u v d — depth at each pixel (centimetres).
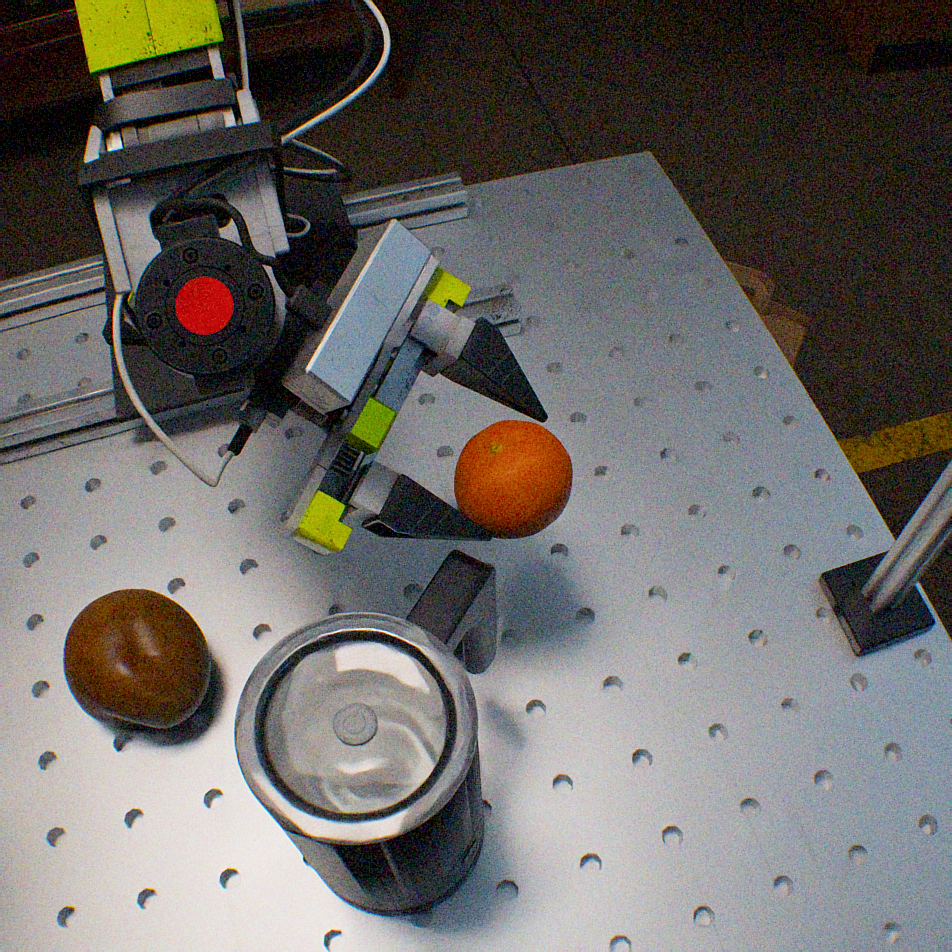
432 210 81.5
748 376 72.5
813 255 195.4
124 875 52.7
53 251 199.9
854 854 53.8
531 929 51.0
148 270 37.2
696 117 221.9
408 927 51.2
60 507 66.8
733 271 141.3
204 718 59.1
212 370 38.3
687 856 53.1
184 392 67.8
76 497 67.3
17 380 73.5
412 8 251.3
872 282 191.1
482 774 56.1
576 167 86.4
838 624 61.0
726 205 204.0
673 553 64.2
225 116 43.2
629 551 64.3
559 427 70.1
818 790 55.0
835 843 53.1
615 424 70.2
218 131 40.2
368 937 50.9
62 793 55.3
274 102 227.4
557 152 214.2
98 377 73.5
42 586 63.3
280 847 53.7
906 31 225.8
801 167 211.7
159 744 57.2
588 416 70.6
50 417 67.6
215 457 69.1
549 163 212.0
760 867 52.6
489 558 64.2
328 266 73.3
